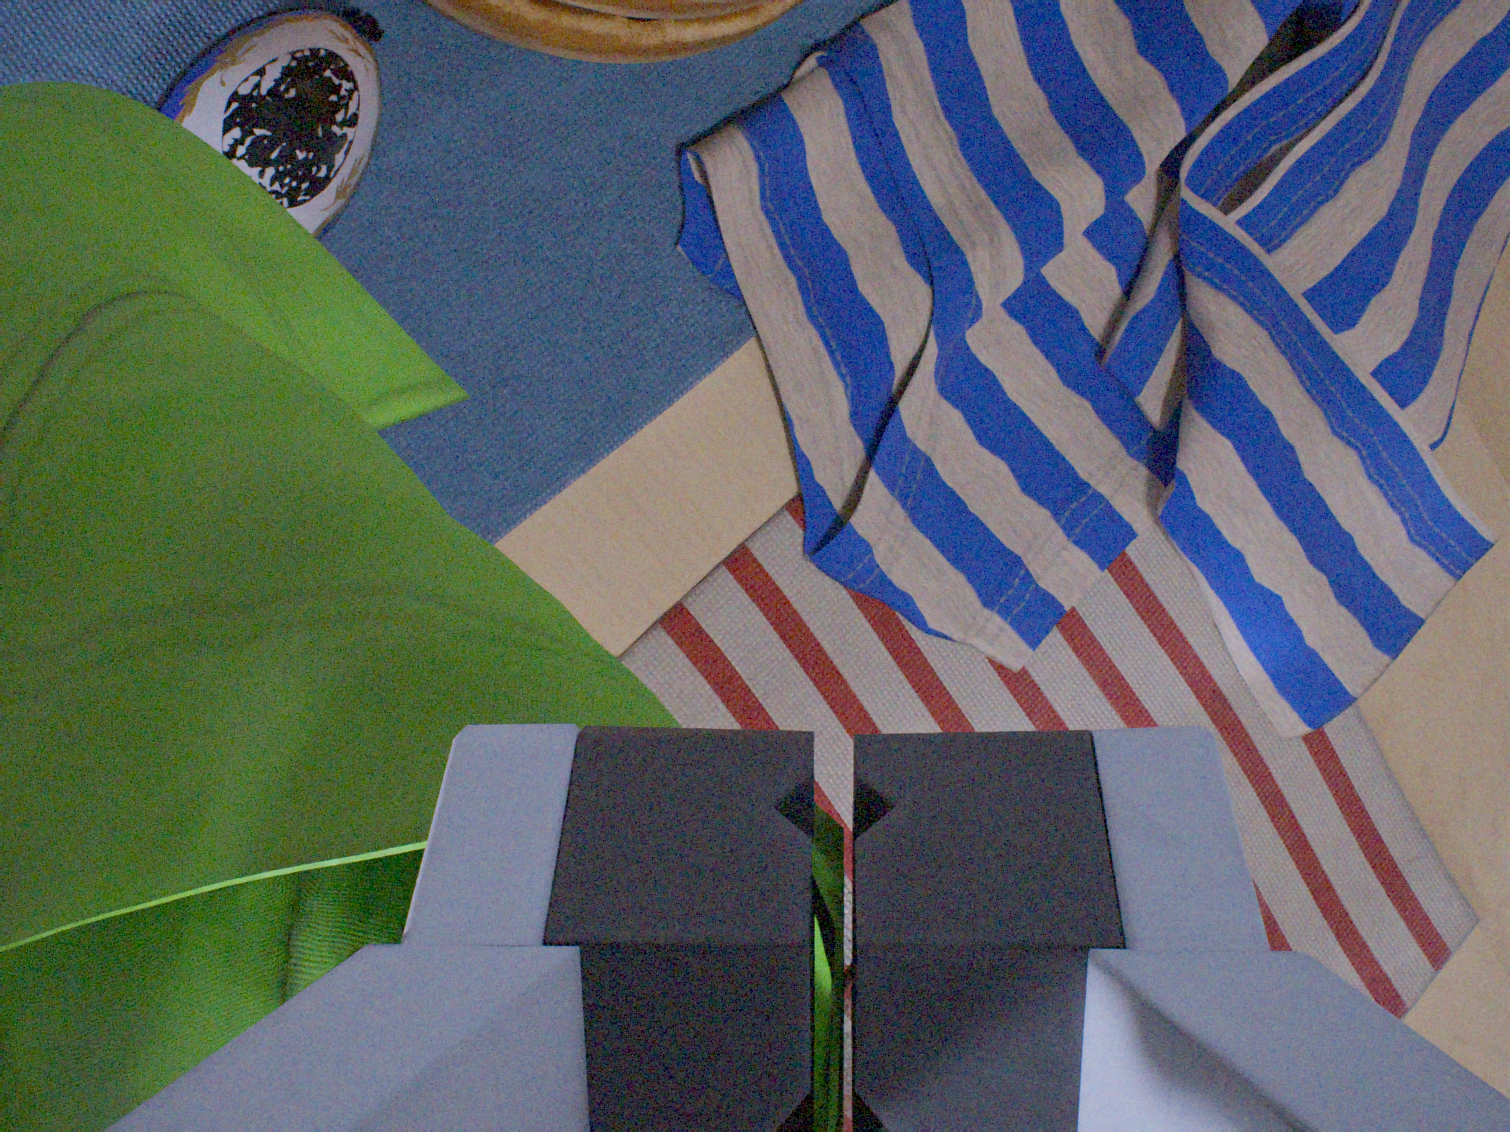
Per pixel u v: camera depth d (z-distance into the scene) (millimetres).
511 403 575
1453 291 696
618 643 590
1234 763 683
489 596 143
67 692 164
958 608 635
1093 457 656
